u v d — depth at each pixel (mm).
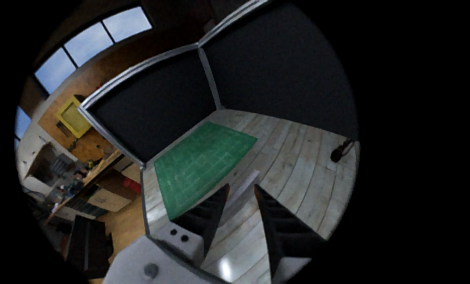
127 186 1111
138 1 586
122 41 789
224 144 471
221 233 198
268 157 301
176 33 1029
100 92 348
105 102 399
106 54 775
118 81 369
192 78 600
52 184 846
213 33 342
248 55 331
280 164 256
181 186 394
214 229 50
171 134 705
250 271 94
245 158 354
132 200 1213
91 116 359
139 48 938
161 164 584
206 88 691
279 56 227
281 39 176
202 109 757
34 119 492
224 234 193
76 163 1072
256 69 351
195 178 396
